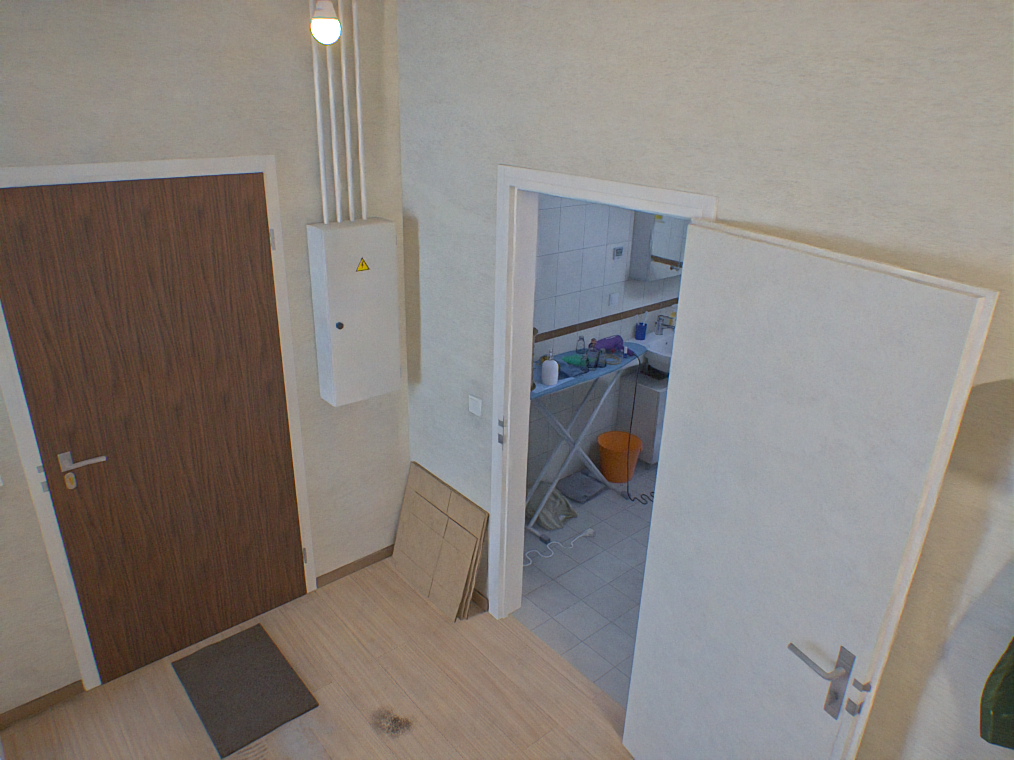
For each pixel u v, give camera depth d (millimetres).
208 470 2885
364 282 2959
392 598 3428
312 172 2816
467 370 3044
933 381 1382
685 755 2327
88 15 2173
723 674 2090
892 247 1605
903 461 1466
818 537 1696
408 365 3422
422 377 3347
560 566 3695
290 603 3372
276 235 2785
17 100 2122
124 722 2708
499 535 3127
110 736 2647
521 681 2966
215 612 3114
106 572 2732
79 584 2676
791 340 1674
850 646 1662
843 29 1575
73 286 2355
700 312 1932
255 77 2560
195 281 2617
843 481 1607
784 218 1789
